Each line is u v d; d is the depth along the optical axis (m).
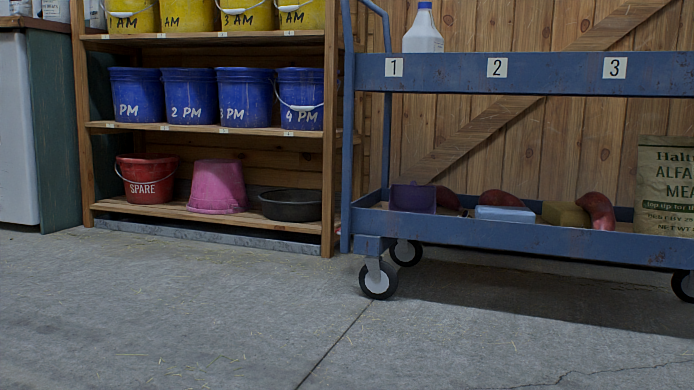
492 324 1.497
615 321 1.539
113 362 1.234
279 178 2.547
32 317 1.470
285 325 1.458
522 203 1.784
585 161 2.033
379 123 2.279
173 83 2.288
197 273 1.870
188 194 2.734
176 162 2.523
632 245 1.382
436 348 1.343
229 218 2.232
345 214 1.608
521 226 1.467
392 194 1.854
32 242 2.208
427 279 1.865
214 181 2.299
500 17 2.055
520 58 1.402
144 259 2.015
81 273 1.841
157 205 2.461
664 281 1.904
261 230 2.483
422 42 1.621
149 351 1.291
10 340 1.331
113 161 2.671
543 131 2.068
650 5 1.871
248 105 2.187
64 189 2.407
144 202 2.459
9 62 2.214
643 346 1.382
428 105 2.198
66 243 2.205
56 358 1.246
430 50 1.620
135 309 1.542
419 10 1.654
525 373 1.229
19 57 2.199
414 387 1.157
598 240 1.407
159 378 1.169
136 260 2.000
